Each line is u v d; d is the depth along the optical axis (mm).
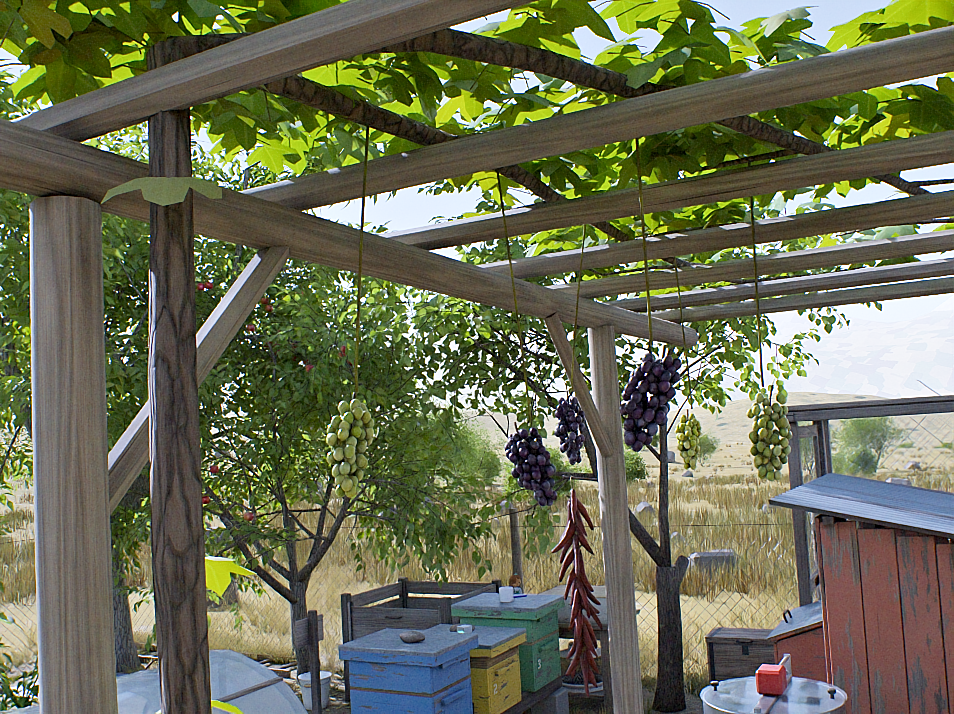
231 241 1336
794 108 1470
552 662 5885
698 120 1176
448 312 5700
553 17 1119
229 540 7754
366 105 1291
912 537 3199
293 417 7579
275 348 7904
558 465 28441
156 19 1137
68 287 1050
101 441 1064
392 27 874
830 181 1503
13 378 6970
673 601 6037
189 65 990
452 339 7228
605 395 2617
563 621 6220
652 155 1753
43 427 1033
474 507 26291
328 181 1446
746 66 1351
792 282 2778
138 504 8475
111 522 8049
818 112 1590
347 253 1542
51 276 1048
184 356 998
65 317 1044
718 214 2153
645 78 1229
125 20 1024
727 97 1145
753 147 1710
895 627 3207
